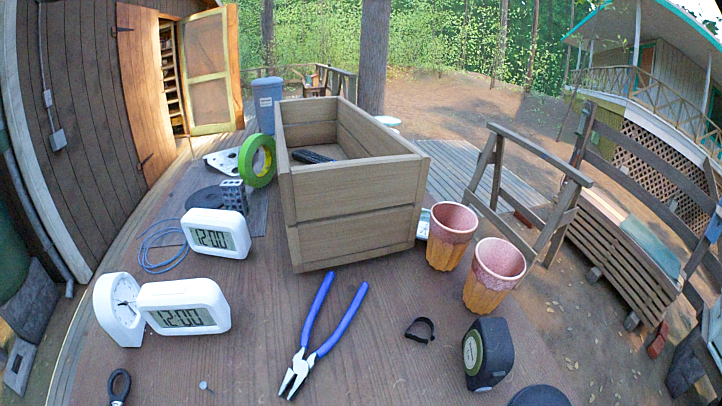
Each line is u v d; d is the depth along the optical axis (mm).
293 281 379
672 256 652
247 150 528
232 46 2952
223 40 2829
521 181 2472
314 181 301
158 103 2248
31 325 464
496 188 1747
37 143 576
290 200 304
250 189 606
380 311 338
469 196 1667
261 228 480
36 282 620
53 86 628
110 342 221
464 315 325
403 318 328
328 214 333
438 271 401
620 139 1258
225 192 477
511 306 329
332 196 320
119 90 1459
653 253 750
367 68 2530
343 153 724
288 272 394
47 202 691
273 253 428
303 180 296
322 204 322
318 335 304
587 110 1514
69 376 487
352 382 251
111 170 1459
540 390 203
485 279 281
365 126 524
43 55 444
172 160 2711
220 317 264
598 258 1187
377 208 355
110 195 1442
